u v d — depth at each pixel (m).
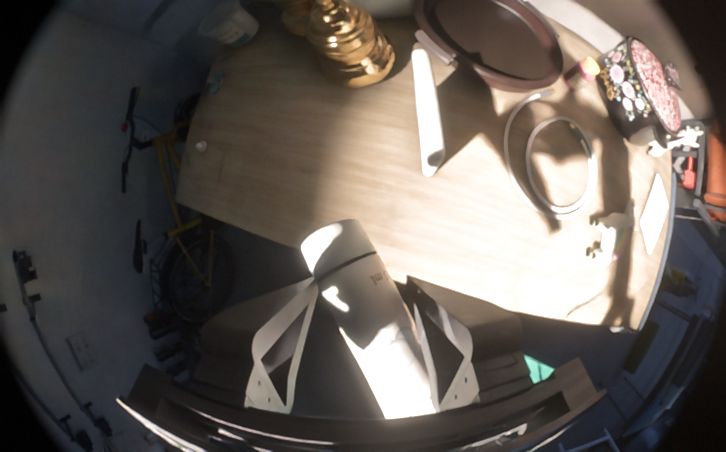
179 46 0.761
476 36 0.308
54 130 0.276
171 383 0.051
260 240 1.337
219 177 0.440
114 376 0.688
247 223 0.434
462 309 0.084
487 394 0.052
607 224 0.258
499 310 0.077
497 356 0.063
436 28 0.322
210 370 0.059
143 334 1.068
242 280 1.395
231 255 1.319
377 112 0.369
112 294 0.818
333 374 1.338
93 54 0.305
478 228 0.356
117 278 0.867
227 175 0.436
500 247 0.350
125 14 0.281
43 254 0.308
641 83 0.108
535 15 0.228
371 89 0.367
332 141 0.388
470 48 0.315
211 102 0.433
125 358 0.845
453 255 0.367
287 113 0.399
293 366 0.099
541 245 0.333
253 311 0.085
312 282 0.132
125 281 0.934
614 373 0.849
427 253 0.375
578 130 0.290
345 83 0.326
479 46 0.310
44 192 0.297
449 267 0.370
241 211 0.435
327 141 0.390
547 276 0.334
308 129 0.394
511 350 0.064
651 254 0.241
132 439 0.582
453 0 0.302
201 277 1.092
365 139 0.378
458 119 0.345
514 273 0.348
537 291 0.340
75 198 0.512
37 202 0.260
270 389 0.073
